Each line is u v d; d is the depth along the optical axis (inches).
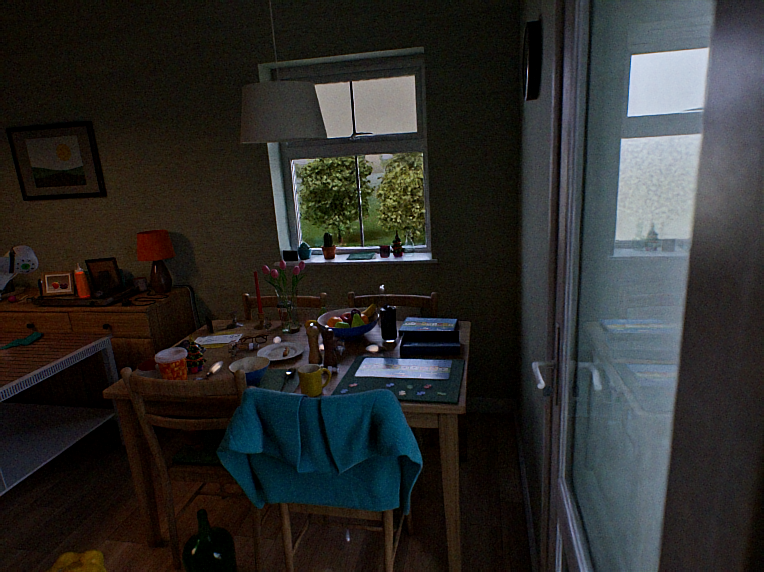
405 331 87.89
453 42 99.33
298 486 63.78
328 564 77.58
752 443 12.63
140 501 81.09
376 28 101.40
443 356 80.13
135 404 71.42
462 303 113.37
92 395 118.81
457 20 98.14
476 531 82.34
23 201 128.97
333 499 63.09
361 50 103.09
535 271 71.04
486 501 89.14
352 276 116.81
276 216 116.94
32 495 98.89
